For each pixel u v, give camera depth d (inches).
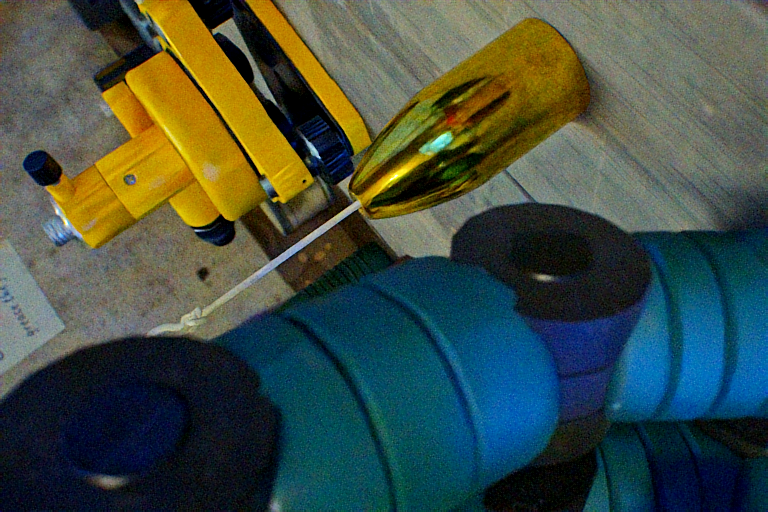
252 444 2.84
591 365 3.70
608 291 3.68
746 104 5.68
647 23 6.07
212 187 15.68
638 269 3.82
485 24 8.44
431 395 3.24
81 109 32.07
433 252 17.71
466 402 3.34
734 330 3.78
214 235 18.61
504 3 7.80
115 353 3.19
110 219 16.17
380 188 7.12
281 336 3.36
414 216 17.08
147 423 2.89
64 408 2.95
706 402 3.91
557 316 3.53
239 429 2.89
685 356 3.76
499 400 3.39
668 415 3.99
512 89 7.10
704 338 3.76
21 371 27.86
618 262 3.86
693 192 7.01
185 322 7.03
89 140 31.43
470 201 12.90
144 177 16.16
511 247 3.91
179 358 3.18
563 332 3.53
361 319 3.42
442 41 9.73
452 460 3.28
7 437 2.83
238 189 16.07
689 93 6.17
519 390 3.44
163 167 16.24
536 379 3.49
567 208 4.25
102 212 16.03
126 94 16.61
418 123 7.07
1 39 33.95
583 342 3.58
